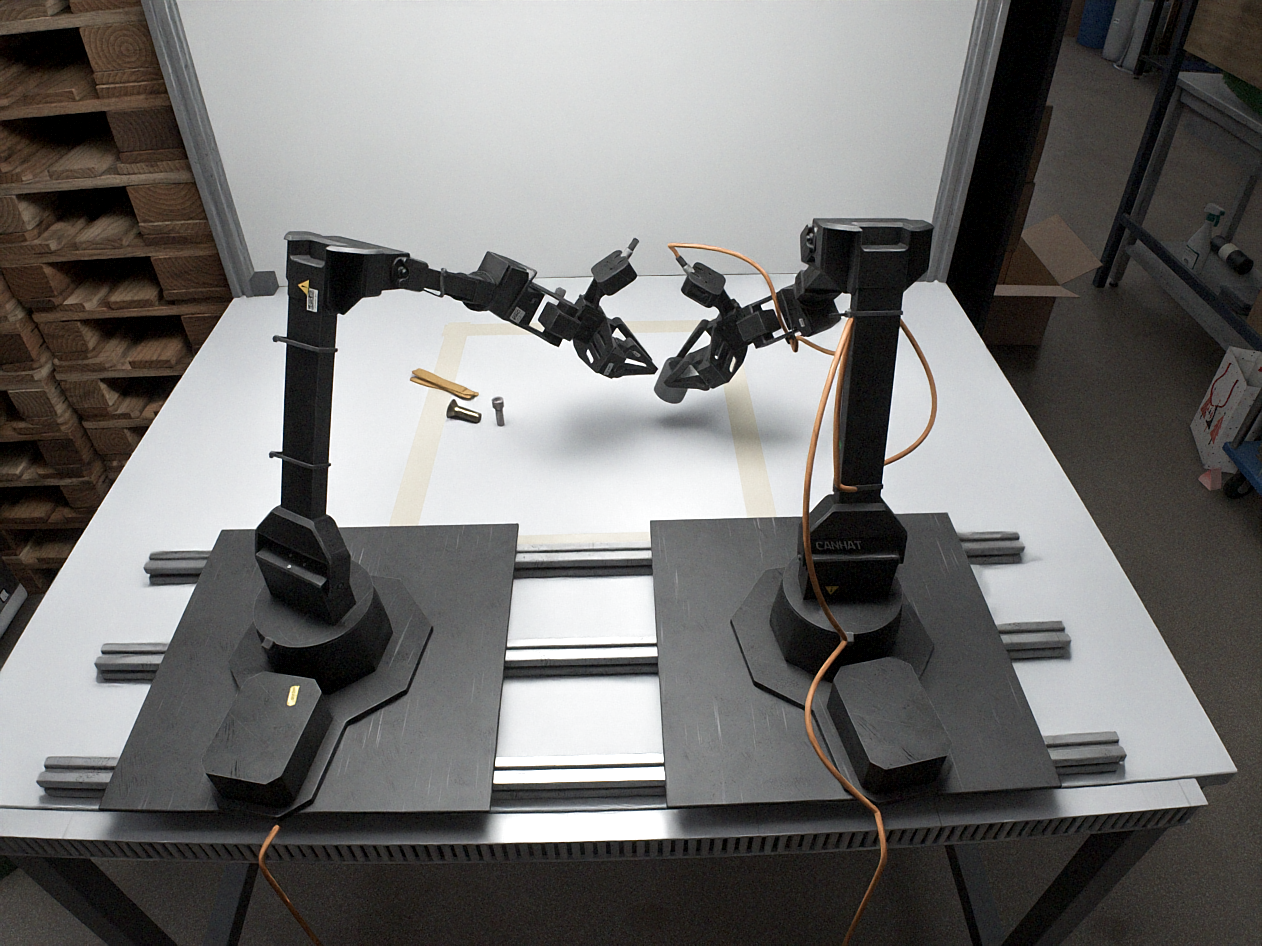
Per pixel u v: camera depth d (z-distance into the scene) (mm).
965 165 1444
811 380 1347
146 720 836
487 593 967
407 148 1438
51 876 929
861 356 738
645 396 1317
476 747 818
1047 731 863
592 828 795
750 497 1140
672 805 771
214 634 921
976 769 793
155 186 1523
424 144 1434
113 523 1108
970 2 1301
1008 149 1721
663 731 831
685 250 1582
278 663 829
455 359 1399
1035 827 813
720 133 1438
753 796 777
